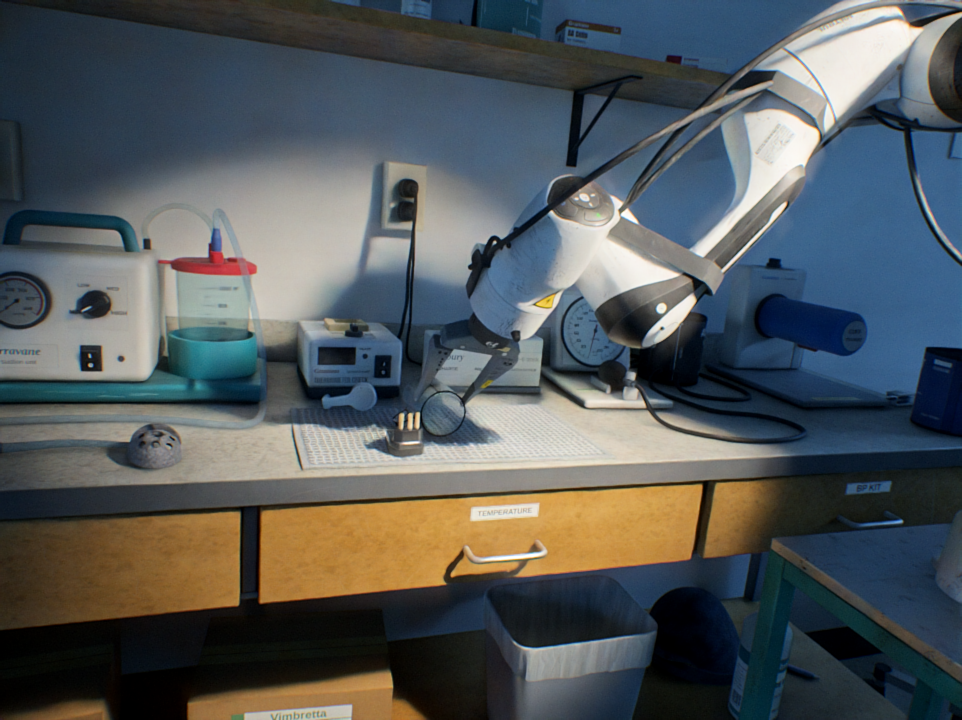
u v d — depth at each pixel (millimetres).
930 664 745
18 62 1062
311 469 790
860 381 1782
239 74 1163
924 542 1003
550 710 1127
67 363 914
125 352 932
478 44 1035
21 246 930
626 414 1129
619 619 1273
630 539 947
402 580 847
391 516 823
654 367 1367
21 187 1089
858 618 835
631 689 1172
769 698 1005
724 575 1784
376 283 1318
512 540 885
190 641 1362
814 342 1328
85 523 712
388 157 1272
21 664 1016
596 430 1030
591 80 1231
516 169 1356
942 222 1748
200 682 1071
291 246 1253
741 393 1346
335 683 1095
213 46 1141
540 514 890
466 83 1287
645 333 732
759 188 705
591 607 1318
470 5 1257
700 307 1570
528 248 699
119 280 910
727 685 1428
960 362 1158
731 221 713
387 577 840
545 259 695
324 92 1212
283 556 790
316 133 1223
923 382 1216
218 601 778
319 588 814
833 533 1006
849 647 2003
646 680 1421
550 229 678
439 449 883
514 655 1090
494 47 1045
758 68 711
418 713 1272
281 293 1266
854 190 1635
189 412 946
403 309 1347
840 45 679
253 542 794
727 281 1578
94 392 932
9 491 675
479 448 899
